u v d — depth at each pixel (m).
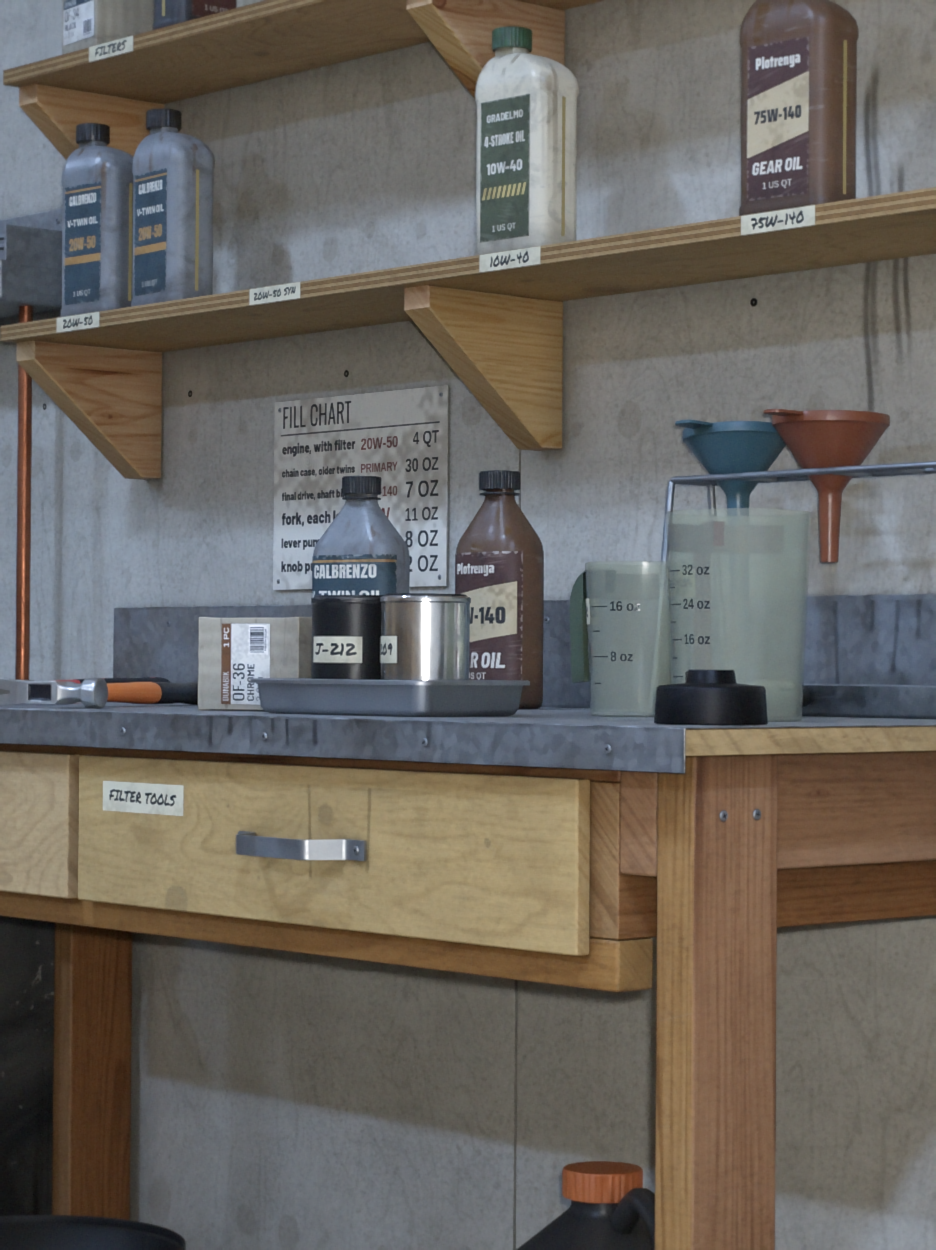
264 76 3.376
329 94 3.314
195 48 3.225
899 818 2.289
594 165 2.993
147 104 3.528
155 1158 3.530
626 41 2.961
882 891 2.333
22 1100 3.570
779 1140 2.783
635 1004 2.929
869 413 2.565
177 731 2.491
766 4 2.606
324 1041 3.294
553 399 3.007
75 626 3.675
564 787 2.158
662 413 2.914
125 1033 3.541
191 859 2.500
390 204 3.231
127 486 3.596
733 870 2.108
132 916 2.590
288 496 3.351
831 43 2.562
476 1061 3.103
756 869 2.125
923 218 2.447
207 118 3.486
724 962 2.102
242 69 3.337
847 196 2.575
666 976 2.100
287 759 2.430
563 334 3.023
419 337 3.191
